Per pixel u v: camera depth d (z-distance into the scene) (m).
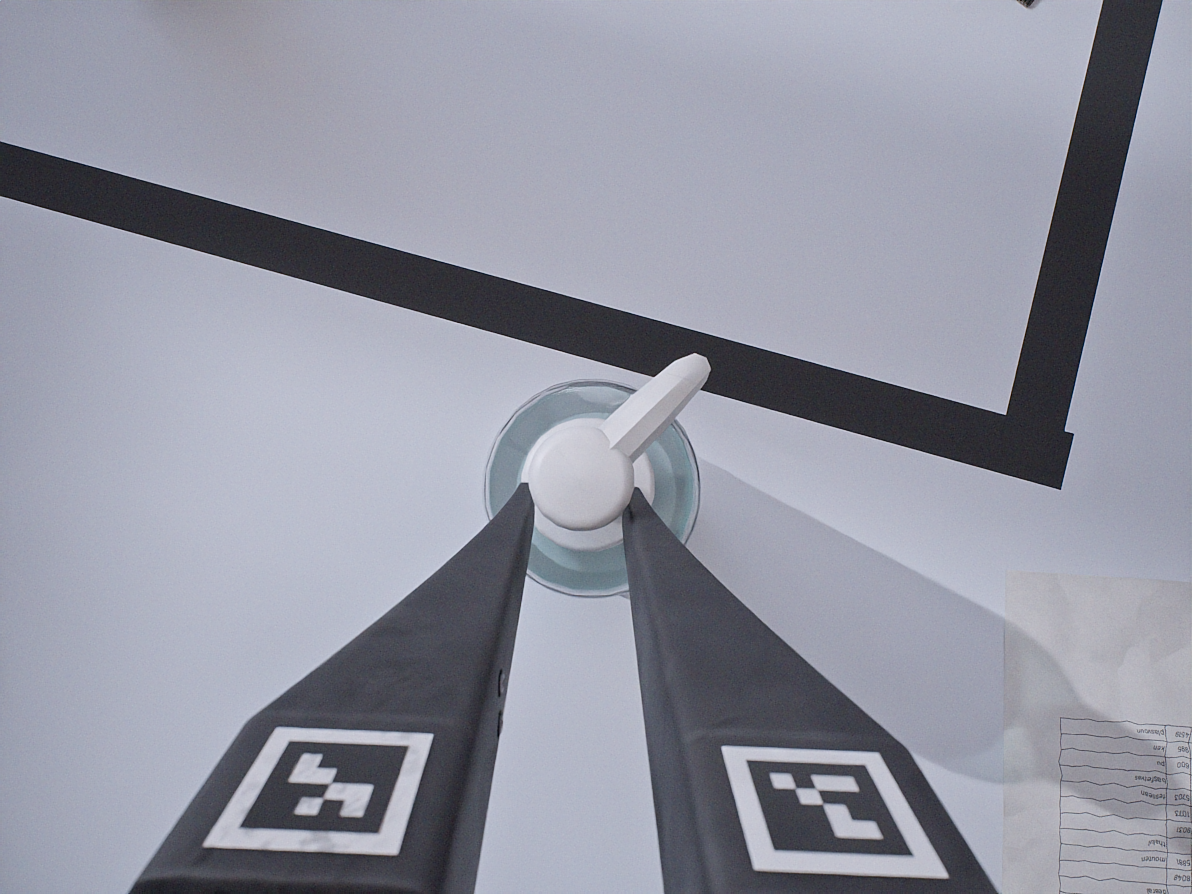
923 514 0.354
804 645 0.352
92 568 0.369
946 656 0.348
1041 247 0.363
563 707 0.354
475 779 0.083
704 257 0.370
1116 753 0.341
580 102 0.379
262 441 0.371
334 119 0.384
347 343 0.373
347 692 0.089
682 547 0.145
